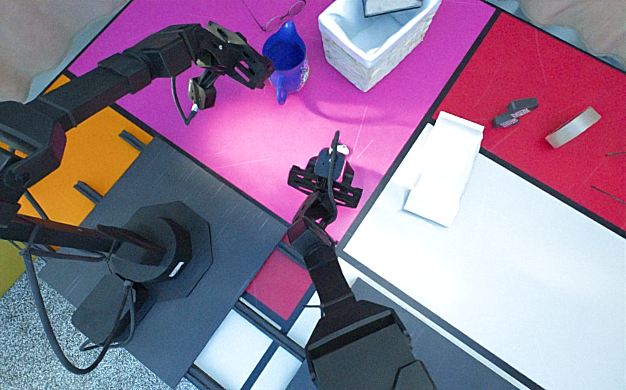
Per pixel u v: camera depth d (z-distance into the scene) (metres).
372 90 0.821
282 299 0.708
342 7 0.724
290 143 0.792
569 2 0.779
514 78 0.821
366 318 0.349
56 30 0.822
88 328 0.626
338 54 0.773
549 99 0.805
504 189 0.755
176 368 0.656
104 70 0.405
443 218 0.719
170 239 0.635
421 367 0.292
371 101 0.814
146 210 0.724
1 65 0.768
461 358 0.649
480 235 0.731
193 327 0.674
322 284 0.431
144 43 0.441
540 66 0.827
